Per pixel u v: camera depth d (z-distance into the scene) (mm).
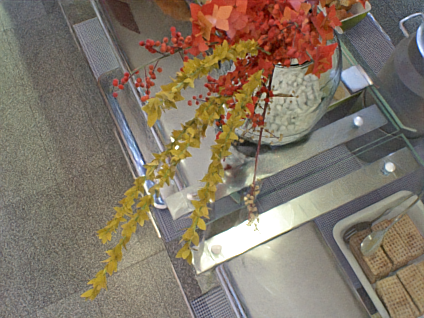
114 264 325
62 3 1526
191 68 290
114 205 2153
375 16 2590
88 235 2095
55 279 2016
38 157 2268
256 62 483
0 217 2142
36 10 2668
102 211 2142
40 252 2068
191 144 375
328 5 1374
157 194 352
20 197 2182
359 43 1427
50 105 2394
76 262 2045
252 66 476
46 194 2185
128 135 1303
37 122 2352
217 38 419
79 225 2116
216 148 312
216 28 405
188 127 424
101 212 2140
